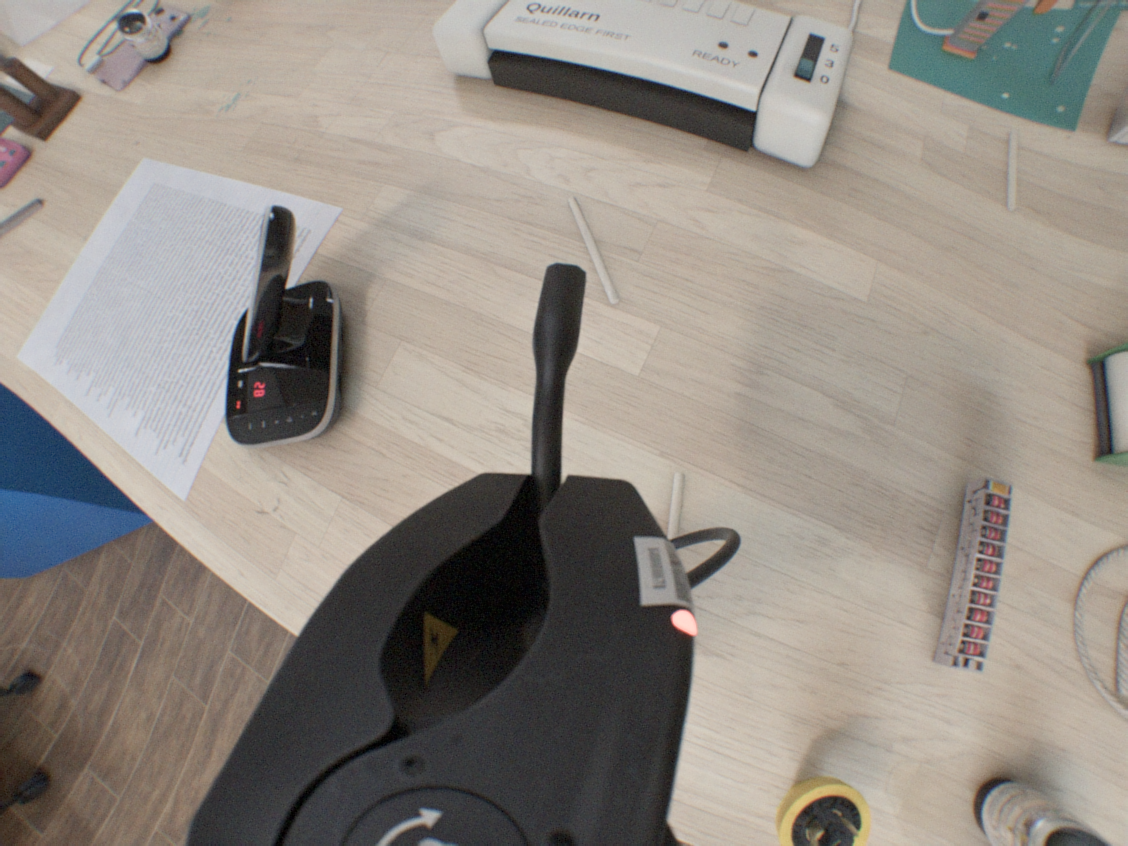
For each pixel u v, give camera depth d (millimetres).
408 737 74
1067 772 294
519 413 414
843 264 410
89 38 678
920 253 403
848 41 384
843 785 271
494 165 475
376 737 74
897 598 344
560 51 429
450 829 62
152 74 626
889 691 328
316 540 410
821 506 368
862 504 364
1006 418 361
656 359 410
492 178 471
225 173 532
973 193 411
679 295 420
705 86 400
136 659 1339
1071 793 291
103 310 512
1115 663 306
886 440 372
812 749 326
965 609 294
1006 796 278
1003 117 427
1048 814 258
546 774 68
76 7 701
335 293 427
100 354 496
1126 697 300
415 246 463
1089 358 360
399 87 523
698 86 403
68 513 1168
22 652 1396
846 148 437
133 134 593
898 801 305
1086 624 314
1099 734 297
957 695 318
